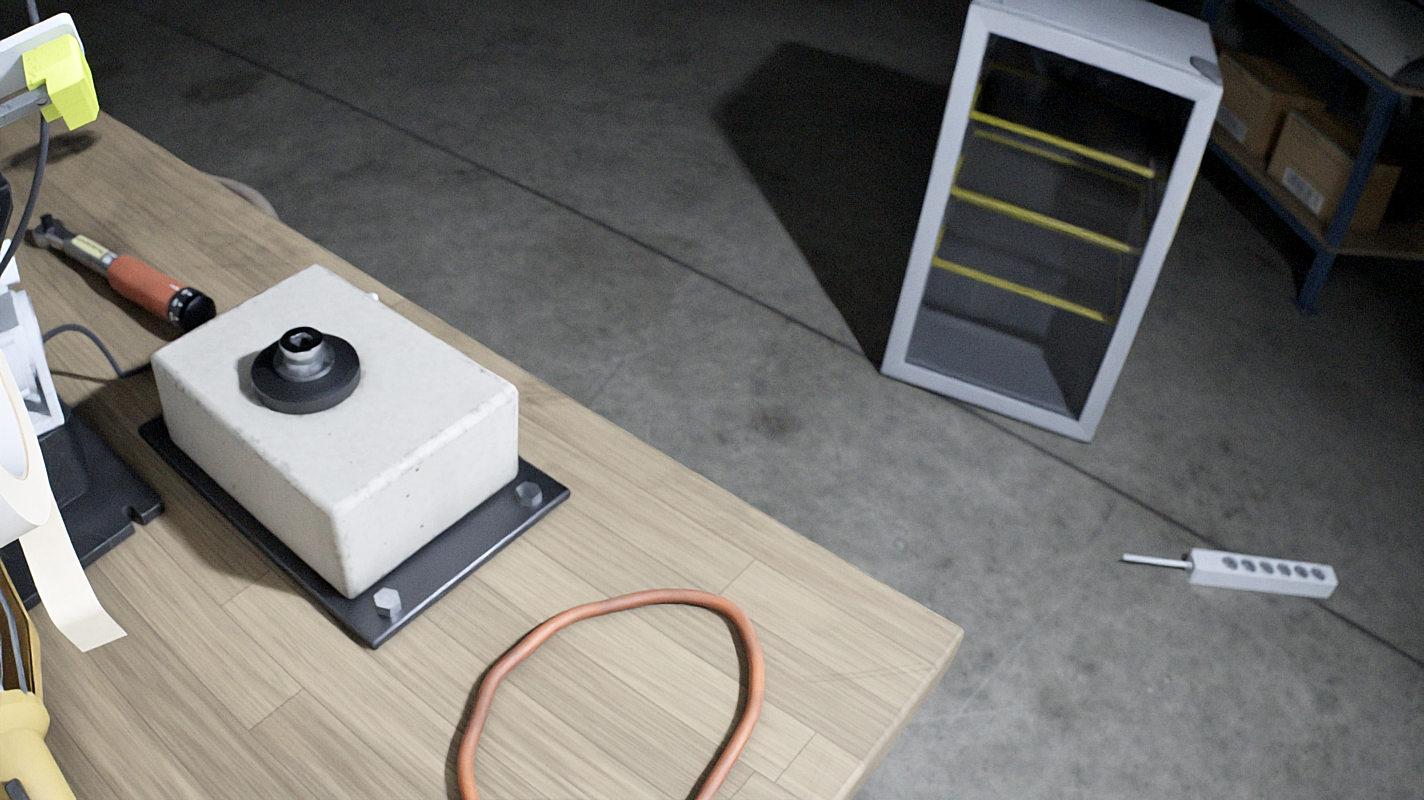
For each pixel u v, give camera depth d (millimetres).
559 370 2250
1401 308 2981
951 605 1874
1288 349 2671
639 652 608
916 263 2152
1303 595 1962
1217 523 2105
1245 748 1665
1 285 524
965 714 1695
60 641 549
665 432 2141
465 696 570
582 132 3083
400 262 2490
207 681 550
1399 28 2433
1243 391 2487
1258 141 3074
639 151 3025
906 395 2313
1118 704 1729
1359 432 2422
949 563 1951
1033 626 1852
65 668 536
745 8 4069
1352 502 2205
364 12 3724
